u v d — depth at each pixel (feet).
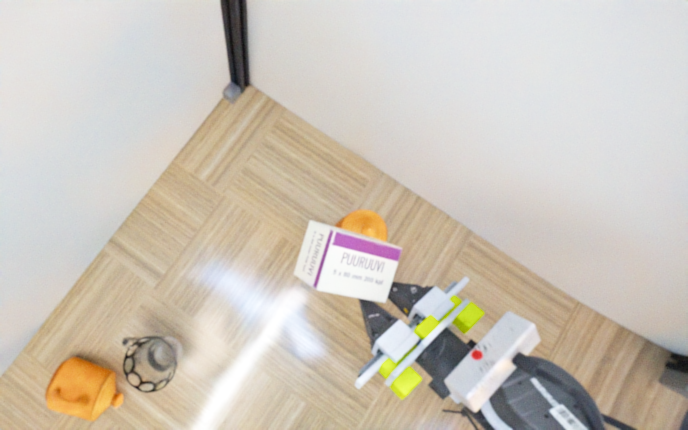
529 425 1.106
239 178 2.634
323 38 1.861
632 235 1.733
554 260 2.252
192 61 2.080
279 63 2.298
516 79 1.386
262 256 2.528
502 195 2.032
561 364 2.417
